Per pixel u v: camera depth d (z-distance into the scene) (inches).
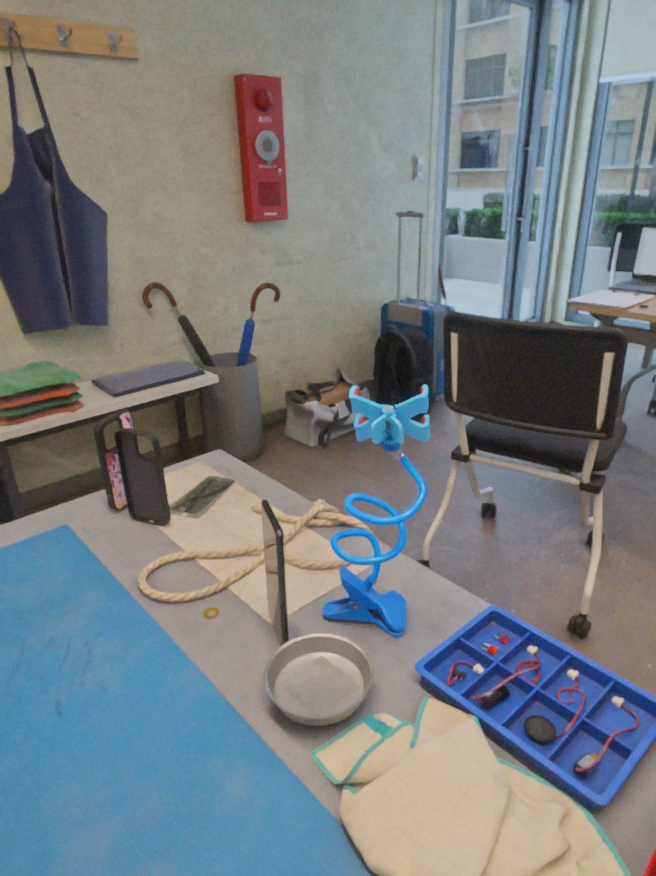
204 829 18.68
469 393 63.80
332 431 114.76
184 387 89.84
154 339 98.76
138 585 29.99
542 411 59.58
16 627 27.28
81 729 22.17
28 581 30.37
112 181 87.11
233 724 22.21
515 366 58.63
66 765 20.82
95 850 18.18
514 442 67.89
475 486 75.73
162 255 95.45
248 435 104.51
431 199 132.97
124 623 27.35
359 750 21.04
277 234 108.78
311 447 111.07
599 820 18.72
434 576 30.09
